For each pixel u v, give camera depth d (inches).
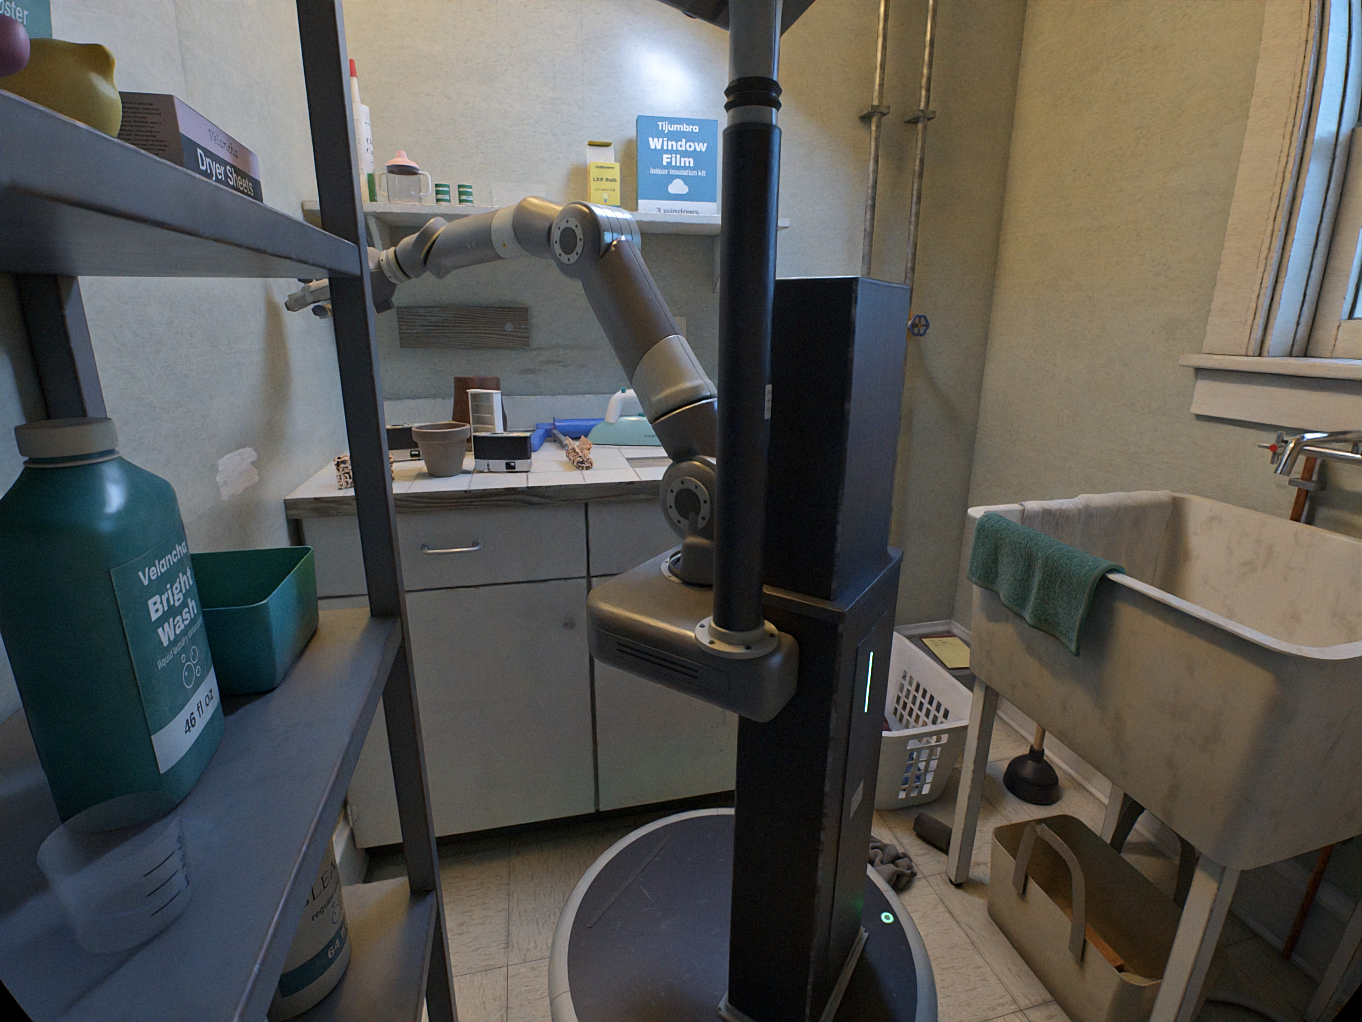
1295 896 48.09
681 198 63.22
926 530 84.28
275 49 47.58
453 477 51.25
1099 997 41.58
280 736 19.30
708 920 40.93
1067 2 64.74
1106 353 62.95
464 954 49.18
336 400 59.19
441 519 48.78
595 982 36.93
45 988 11.53
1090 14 62.25
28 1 13.28
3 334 21.00
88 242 12.57
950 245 74.97
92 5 26.02
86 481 14.56
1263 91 47.32
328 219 23.19
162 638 15.89
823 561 26.85
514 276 64.84
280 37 48.75
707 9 23.03
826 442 25.67
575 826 62.14
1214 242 52.36
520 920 52.12
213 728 18.29
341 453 59.91
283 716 20.29
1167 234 56.20
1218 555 50.47
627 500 51.86
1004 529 44.09
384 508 26.24
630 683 56.11
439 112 59.65
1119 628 36.65
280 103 48.17
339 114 22.45
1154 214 57.25
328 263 19.82
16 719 19.81
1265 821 30.79
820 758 28.28
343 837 51.70
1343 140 45.37
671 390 32.04
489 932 51.03
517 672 53.37
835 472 25.73
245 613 20.44
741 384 23.51
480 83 59.83
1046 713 42.97
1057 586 39.38
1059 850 43.50
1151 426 58.74
